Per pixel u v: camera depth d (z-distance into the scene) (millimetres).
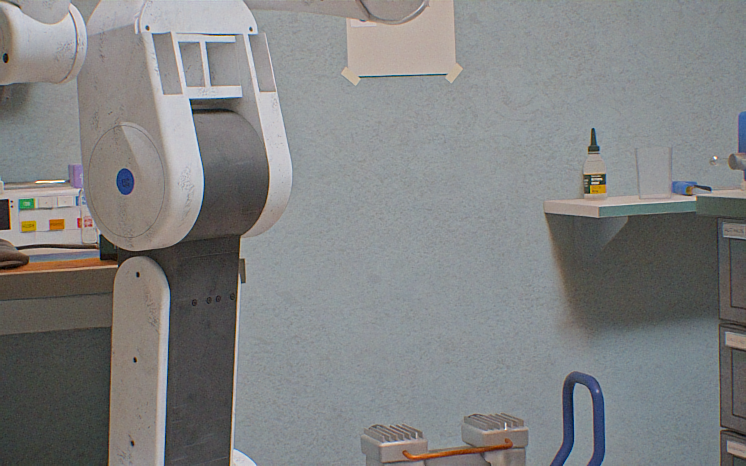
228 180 1864
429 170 3070
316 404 3018
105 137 1862
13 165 2803
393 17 1980
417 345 3081
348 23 2998
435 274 3086
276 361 2987
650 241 3241
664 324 3263
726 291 2462
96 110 1868
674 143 3248
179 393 1905
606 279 3211
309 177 2990
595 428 2923
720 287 2477
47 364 2842
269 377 2984
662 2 3222
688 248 3272
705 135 3272
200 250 1899
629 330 3236
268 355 2981
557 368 3185
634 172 3220
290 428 3003
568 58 3157
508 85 3116
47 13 1685
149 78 1810
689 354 3287
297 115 2975
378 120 3029
